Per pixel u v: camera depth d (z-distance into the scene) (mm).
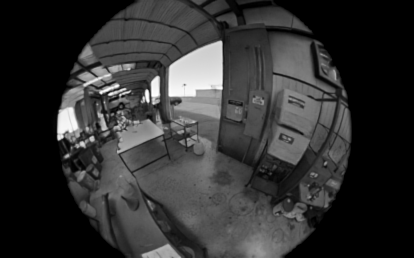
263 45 666
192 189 1392
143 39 795
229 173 1785
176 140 2823
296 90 661
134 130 1870
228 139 2208
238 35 833
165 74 3471
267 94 1079
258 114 1347
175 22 579
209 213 912
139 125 2244
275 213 533
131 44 729
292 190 511
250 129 1567
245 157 1978
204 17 525
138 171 1521
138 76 4035
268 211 671
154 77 4763
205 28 907
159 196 1101
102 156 1292
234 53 1191
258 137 1480
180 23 667
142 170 1593
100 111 3370
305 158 514
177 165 1988
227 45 1162
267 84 1076
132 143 1281
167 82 3794
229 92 1697
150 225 224
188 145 2598
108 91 4604
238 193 1253
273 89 1028
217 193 1311
